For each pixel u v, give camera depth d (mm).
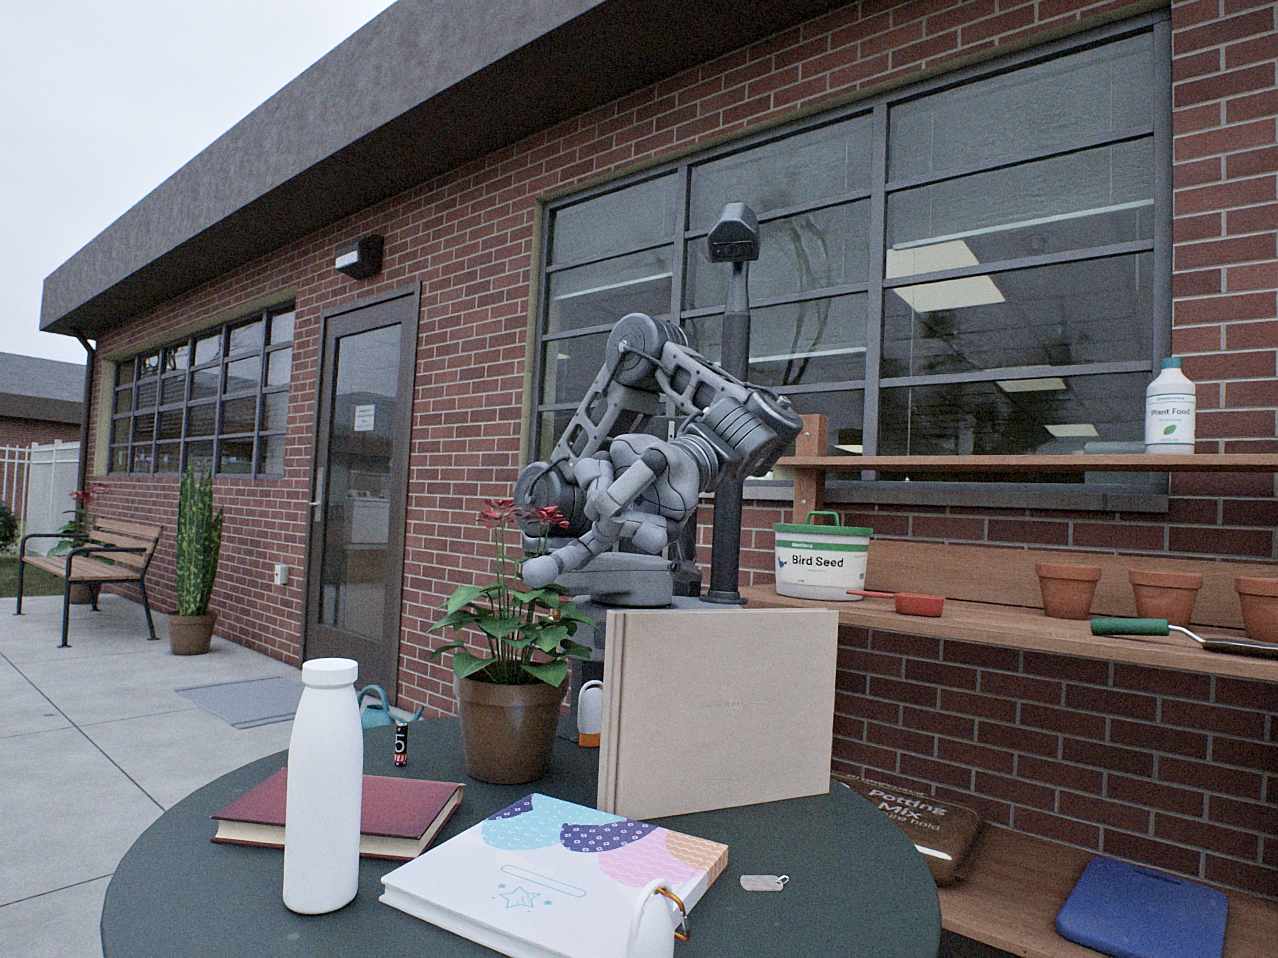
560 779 825
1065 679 1739
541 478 1017
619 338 931
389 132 3144
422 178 3593
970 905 1366
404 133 3149
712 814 748
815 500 2056
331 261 4209
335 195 3833
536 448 3077
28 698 3227
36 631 4702
